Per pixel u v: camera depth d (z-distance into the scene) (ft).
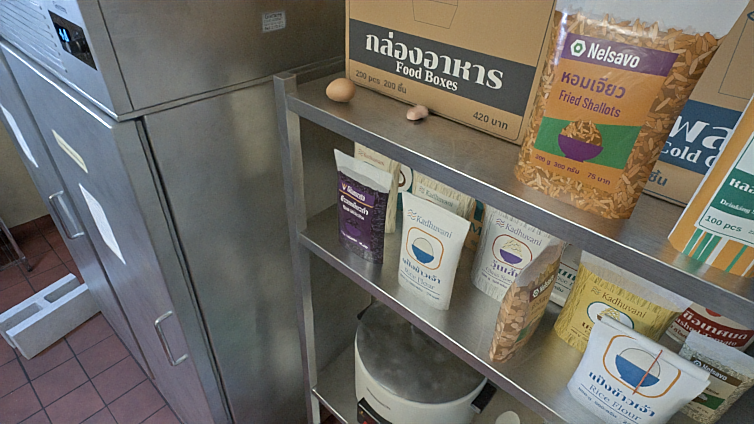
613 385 2.073
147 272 3.509
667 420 2.018
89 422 6.631
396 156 2.238
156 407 6.848
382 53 2.586
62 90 2.873
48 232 10.109
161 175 2.823
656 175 1.841
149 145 2.728
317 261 4.534
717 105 1.606
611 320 2.030
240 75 2.924
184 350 3.850
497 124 2.262
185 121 2.771
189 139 2.844
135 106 2.505
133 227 3.158
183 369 4.326
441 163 2.055
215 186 3.157
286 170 3.024
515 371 2.422
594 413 2.238
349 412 4.408
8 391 6.989
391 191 3.134
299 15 3.073
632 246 1.608
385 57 2.583
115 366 7.397
